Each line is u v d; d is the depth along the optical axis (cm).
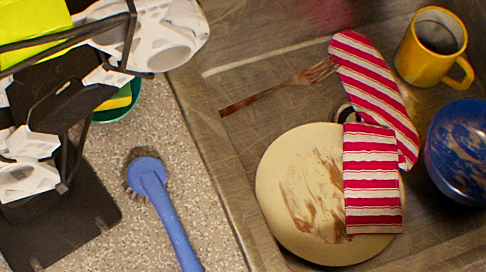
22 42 57.4
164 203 87.1
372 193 109.3
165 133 93.8
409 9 118.1
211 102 94.8
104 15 57.8
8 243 88.6
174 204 91.3
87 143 93.2
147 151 93.1
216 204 91.4
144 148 93.2
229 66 115.5
